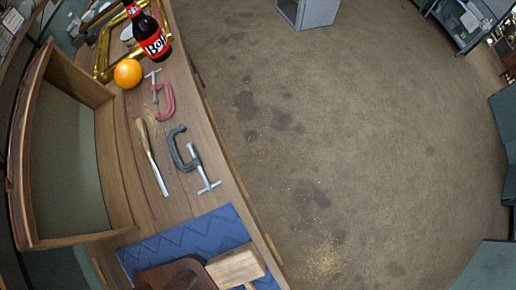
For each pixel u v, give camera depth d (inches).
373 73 59.15
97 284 13.12
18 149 4.34
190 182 17.24
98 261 14.19
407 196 48.45
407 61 61.59
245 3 68.53
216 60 60.18
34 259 5.31
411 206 47.56
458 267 38.33
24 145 4.60
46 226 6.47
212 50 61.41
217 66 59.52
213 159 17.78
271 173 51.03
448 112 56.00
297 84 57.51
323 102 56.01
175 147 17.56
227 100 56.30
